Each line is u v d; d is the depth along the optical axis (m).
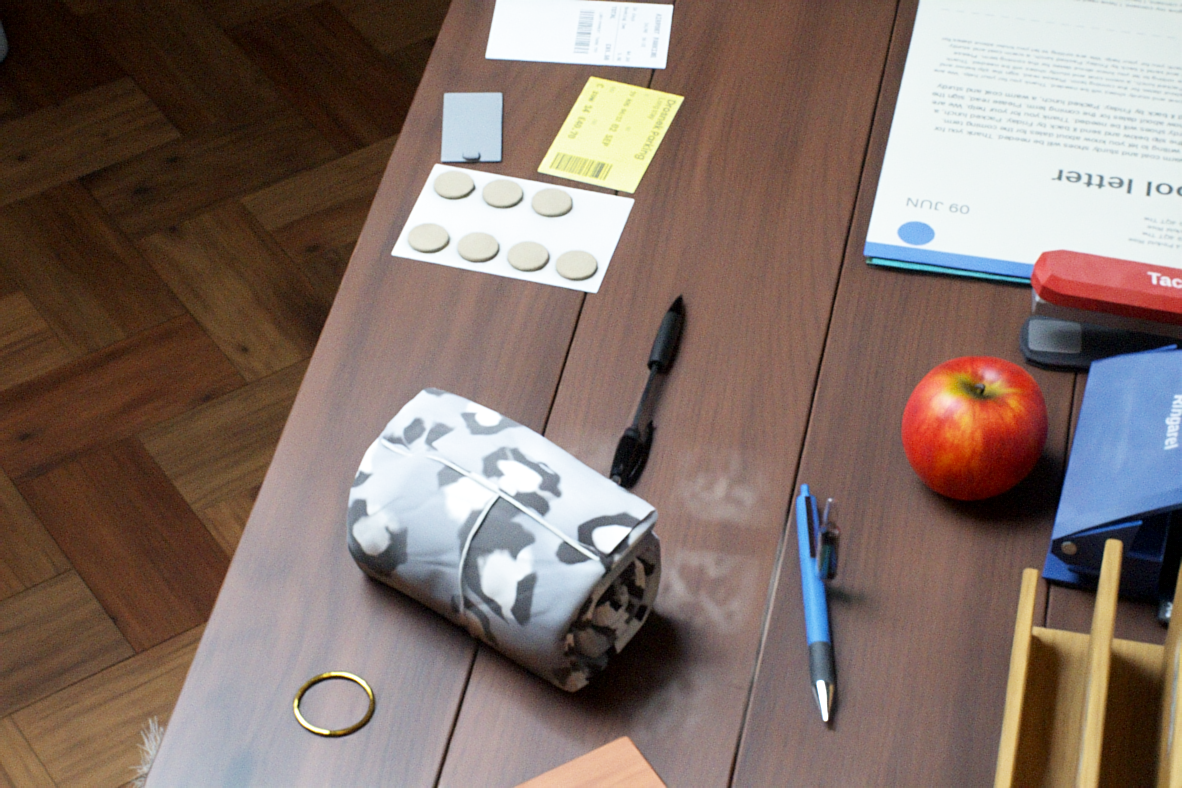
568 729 1.306
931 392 1.375
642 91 1.626
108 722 2.371
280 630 1.348
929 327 1.490
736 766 1.291
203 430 2.607
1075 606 1.356
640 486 1.412
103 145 2.889
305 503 1.405
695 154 1.588
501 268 1.522
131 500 2.547
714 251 1.532
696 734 1.303
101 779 2.330
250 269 2.759
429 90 1.629
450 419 1.335
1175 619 1.266
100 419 2.618
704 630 1.347
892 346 1.480
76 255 2.774
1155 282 1.440
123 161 2.872
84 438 2.601
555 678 1.310
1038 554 1.379
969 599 1.359
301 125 2.910
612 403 1.452
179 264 2.764
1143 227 1.533
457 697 1.319
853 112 1.613
